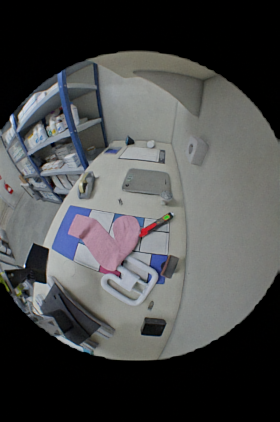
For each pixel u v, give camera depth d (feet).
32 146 1.615
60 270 0.772
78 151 1.787
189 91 0.444
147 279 0.784
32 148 1.665
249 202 0.261
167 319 0.495
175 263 0.659
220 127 0.400
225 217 0.450
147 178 1.504
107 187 1.493
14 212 4.633
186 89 0.433
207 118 0.533
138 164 1.842
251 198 0.247
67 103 0.793
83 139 2.808
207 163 0.702
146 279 0.784
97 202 1.332
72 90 0.712
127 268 0.852
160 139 2.571
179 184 1.512
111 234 1.061
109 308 0.591
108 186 1.505
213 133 0.518
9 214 4.463
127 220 1.150
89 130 2.500
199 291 0.449
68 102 0.796
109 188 1.479
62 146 2.324
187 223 1.080
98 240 1.010
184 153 1.386
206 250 0.581
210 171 0.660
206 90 0.310
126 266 0.864
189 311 0.403
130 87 1.246
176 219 1.161
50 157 2.486
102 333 0.319
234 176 0.374
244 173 0.286
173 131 2.241
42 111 0.897
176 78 0.336
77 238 1.019
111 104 1.732
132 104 1.725
